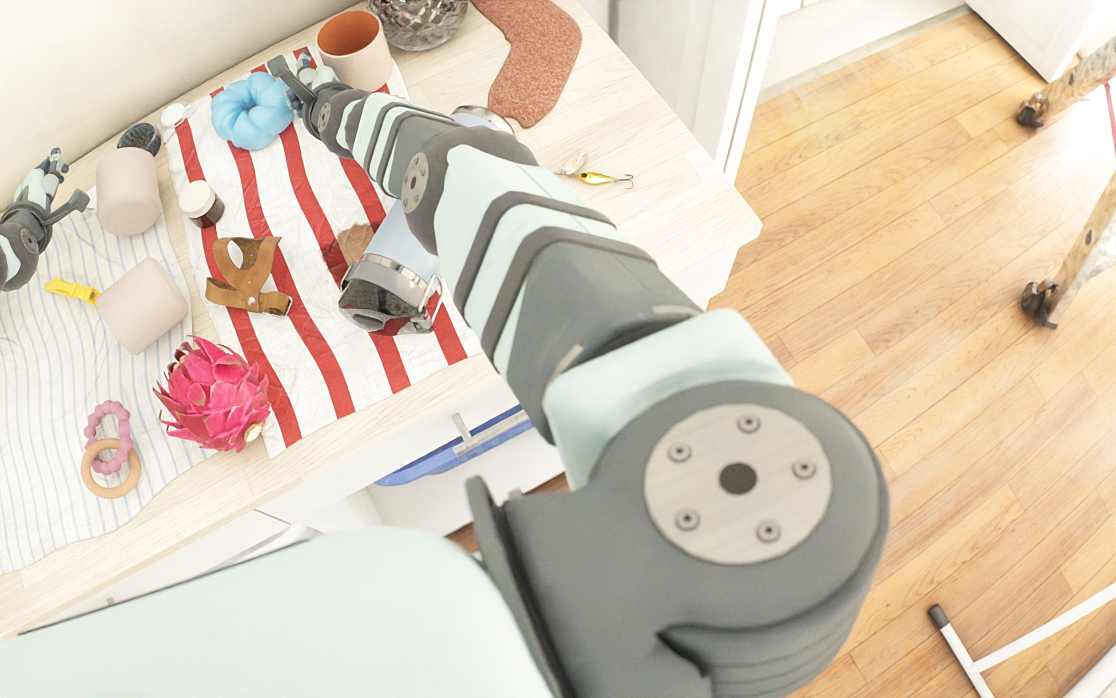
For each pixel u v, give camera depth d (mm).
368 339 779
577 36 910
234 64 941
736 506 230
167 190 869
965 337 1629
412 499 1511
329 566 222
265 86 877
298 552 237
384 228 742
